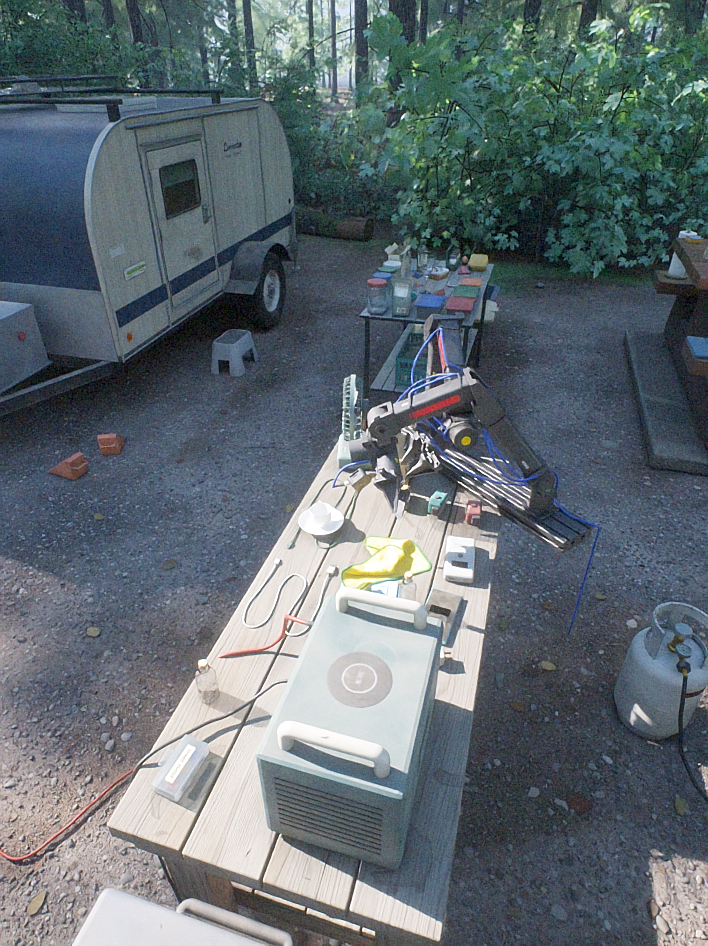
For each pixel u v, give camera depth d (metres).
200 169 4.013
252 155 4.687
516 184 6.115
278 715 0.895
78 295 3.380
